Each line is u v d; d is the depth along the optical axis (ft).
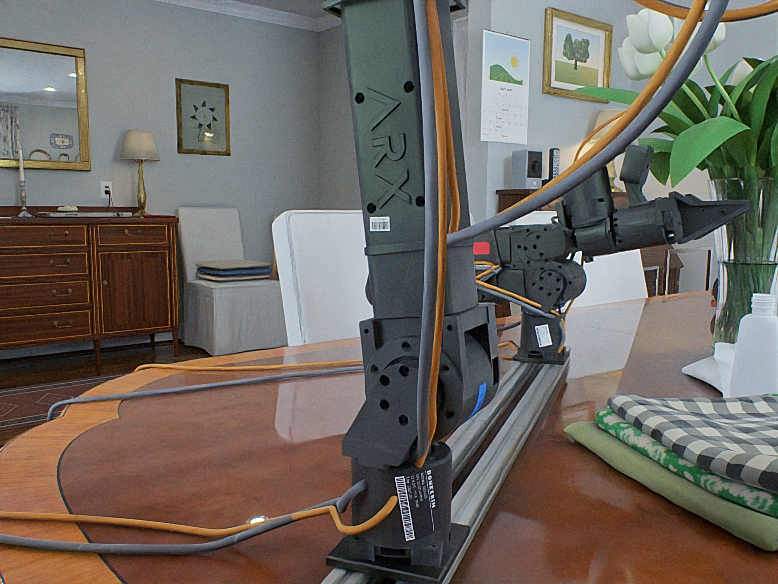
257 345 15.091
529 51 9.412
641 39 3.086
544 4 9.541
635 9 10.860
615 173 10.197
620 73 10.802
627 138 0.842
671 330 4.277
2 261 12.536
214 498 1.770
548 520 1.660
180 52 15.767
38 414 10.565
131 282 14.013
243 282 14.821
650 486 1.814
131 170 15.366
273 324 15.275
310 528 1.609
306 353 3.527
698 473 1.778
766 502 1.571
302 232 4.073
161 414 2.479
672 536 1.583
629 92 2.966
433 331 0.953
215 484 1.859
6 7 13.546
